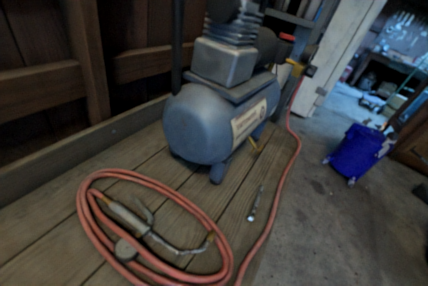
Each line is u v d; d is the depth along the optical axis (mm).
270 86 568
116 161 526
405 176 1629
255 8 336
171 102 399
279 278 753
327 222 1032
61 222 371
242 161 646
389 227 1097
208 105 366
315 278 779
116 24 488
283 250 854
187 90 385
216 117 368
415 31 3397
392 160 1804
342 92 3465
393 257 934
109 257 333
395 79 3995
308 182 1259
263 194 555
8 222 339
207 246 405
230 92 373
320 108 2438
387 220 1141
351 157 1250
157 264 325
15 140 407
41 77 361
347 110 2683
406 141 1672
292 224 976
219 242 405
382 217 1152
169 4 601
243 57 351
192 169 569
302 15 821
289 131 861
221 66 359
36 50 363
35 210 371
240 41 339
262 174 619
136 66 571
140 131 647
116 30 497
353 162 1249
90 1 334
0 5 291
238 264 389
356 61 4305
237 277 359
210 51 356
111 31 486
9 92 325
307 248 884
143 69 603
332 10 1327
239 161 643
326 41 1544
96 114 503
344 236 980
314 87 1790
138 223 375
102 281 312
